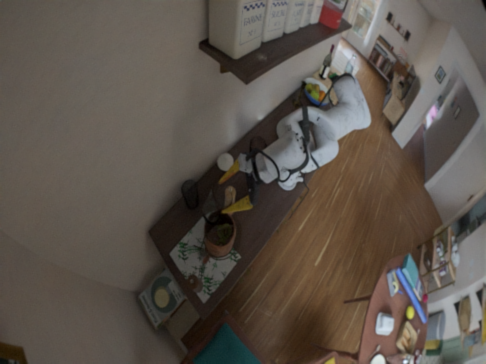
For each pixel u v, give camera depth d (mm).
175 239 871
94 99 344
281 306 1545
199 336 1400
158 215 902
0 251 144
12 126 153
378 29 3122
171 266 820
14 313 127
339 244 1798
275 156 484
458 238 1508
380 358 701
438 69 1184
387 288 903
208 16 462
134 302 1040
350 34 3965
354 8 3356
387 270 953
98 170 467
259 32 456
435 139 2308
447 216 1855
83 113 335
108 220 612
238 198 977
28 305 198
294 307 1543
